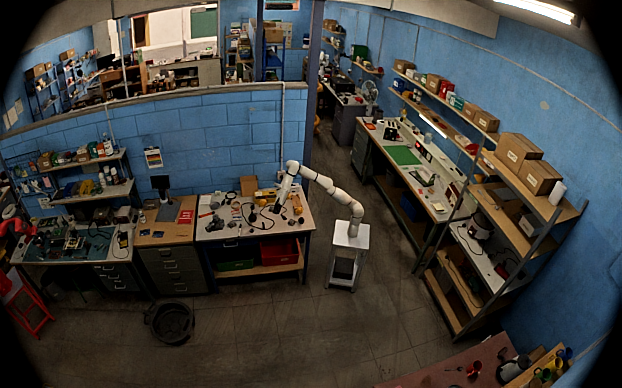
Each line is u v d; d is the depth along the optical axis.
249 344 2.402
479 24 2.023
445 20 1.977
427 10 1.902
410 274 3.153
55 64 4.054
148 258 2.218
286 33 8.298
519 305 2.207
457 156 3.116
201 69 7.040
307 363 2.307
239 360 2.265
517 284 2.008
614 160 1.168
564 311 1.639
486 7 1.803
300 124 2.448
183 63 6.777
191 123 2.196
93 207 2.404
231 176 2.620
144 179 2.393
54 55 3.944
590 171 1.415
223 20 7.538
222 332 2.460
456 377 1.403
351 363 2.325
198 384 2.020
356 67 5.631
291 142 2.544
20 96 3.034
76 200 2.021
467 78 2.702
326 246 3.414
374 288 2.991
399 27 3.800
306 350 2.407
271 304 2.762
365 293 2.937
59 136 1.839
